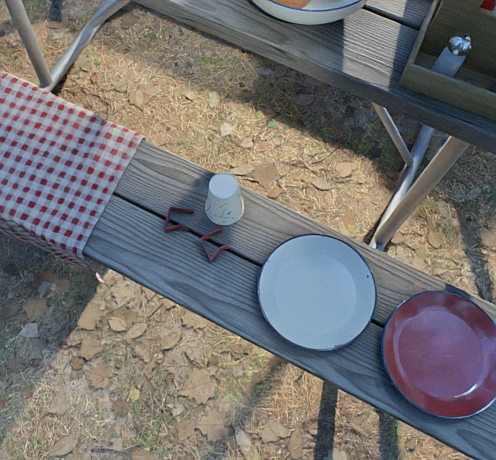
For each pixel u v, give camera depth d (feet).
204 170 3.407
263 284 3.054
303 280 3.114
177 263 3.177
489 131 2.361
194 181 3.378
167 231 3.228
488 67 2.395
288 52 2.523
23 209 3.286
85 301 4.534
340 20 2.587
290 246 3.147
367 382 2.931
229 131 5.151
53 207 3.296
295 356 2.980
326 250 3.167
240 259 3.188
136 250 3.205
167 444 4.119
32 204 3.303
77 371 4.322
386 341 2.933
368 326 3.045
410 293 3.118
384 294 3.114
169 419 4.187
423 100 2.419
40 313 4.485
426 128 5.038
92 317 4.479
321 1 2.617
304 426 4.175
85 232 3.233
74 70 5.407
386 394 2.908
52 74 5.234
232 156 5.057
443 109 2.402
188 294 3.107
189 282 3.134
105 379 4.295
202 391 4.261
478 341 2.987
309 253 3.177
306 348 2.899
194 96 5.299
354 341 3.013
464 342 2.985
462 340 2.989
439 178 3.532
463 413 2.793
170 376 4.307
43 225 3.244
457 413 2.796
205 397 4.244
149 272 3.155
